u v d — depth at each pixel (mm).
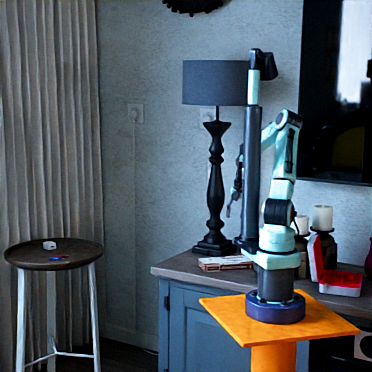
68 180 2852
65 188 2793
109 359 2896
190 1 2556
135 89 2849
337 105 2333
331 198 2459
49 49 2668
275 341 1667
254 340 1659
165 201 2853
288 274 1786
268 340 1662
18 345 2354
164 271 2330
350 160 2337
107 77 2917
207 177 2725
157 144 2831
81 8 2809
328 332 1719
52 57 2672
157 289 2945
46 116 2659
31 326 2672
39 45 2624
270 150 2559
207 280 2241
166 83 2762
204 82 2323
